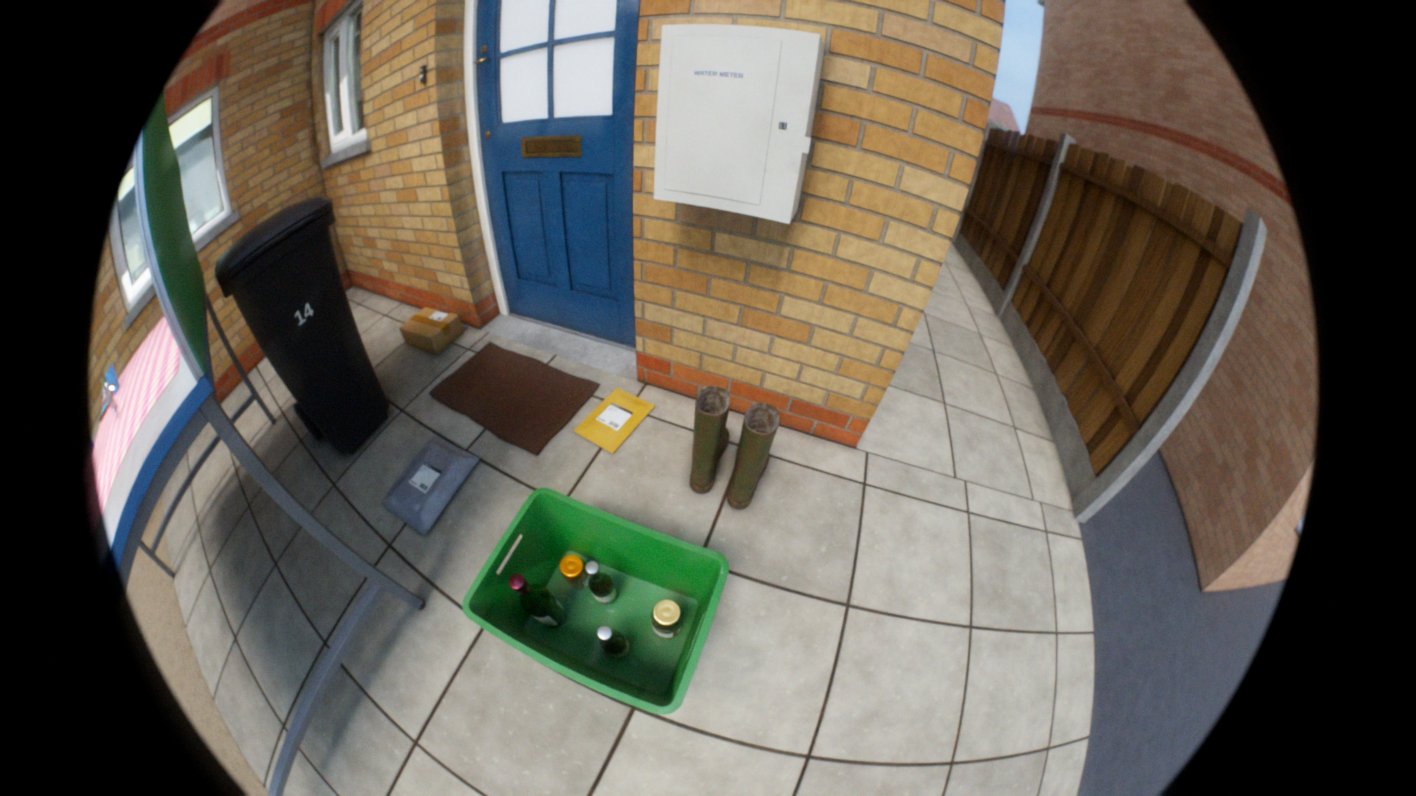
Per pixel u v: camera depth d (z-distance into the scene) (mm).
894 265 895
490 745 526
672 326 1295
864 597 924
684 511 1116
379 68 867
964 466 1296
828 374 1189
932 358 1833
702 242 1056
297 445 1025
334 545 478
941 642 795
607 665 752
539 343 1652
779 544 1052
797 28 597
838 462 1292
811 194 866
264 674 317
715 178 788
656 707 502
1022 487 1212
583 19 823
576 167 1194
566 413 1353
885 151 724
